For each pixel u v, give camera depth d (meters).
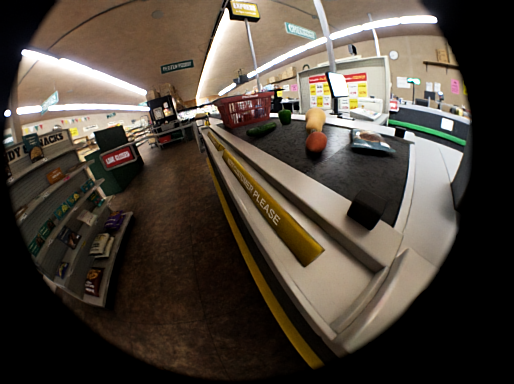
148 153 4.208
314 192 0.182
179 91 9.076
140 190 1.790
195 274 0.616
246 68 6.746
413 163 0.139
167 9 1.241
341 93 0.697
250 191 0.239
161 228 1.038
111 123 6.894
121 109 7.453
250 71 7.641
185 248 0.828
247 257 0.319
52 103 0.939
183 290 0.493
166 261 0.701
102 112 5.634
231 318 0.328
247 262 0.305
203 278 0.589
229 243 0.853
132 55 2.176
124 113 9.102
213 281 0.568
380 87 0.598
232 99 0.779
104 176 1.572
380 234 0.076
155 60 3.011
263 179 0.287
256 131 0.546
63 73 0.929
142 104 6.673
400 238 0.054
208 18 1.856
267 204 0.186
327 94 1.142
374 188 0.149
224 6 1.523
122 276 0.477
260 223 0.177
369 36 1.954
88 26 0.584
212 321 0.308
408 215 0.072
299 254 0.110
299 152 0.352
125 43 1.599
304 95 1.457
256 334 0.221
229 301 0.434
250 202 0.226
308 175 0.245
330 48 0.779
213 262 0.707
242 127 0.860
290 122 0.753
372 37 1.933
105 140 1.626
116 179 1.708
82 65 1.250
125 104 6.639
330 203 0.152
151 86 5.419
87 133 4.295
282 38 3.212
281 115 0.696
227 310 0.378
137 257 0.691
